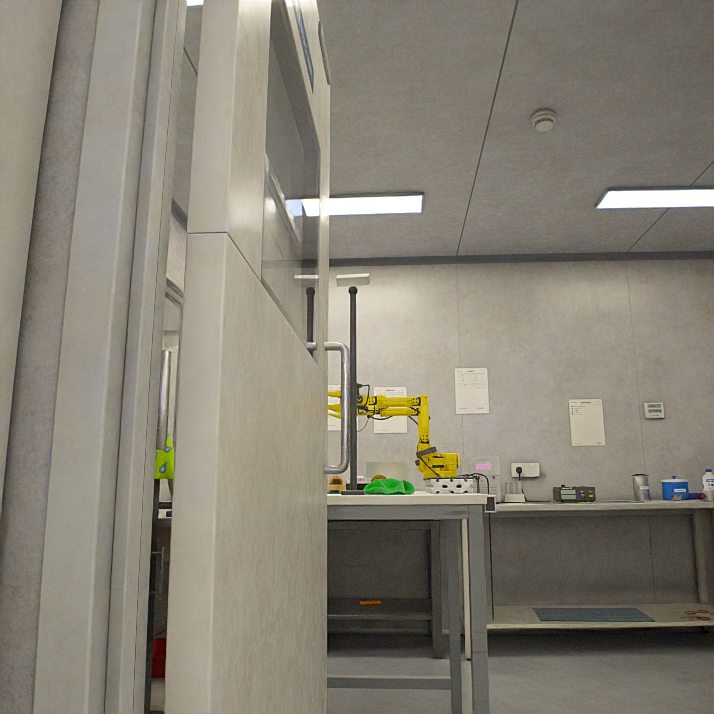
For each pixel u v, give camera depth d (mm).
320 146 1512
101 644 484
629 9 2014
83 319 520
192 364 636
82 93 575
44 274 539
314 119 1404
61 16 595
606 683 2787
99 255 531
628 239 3980
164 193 641
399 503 1573
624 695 2618
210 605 587
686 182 3208
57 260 541
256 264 801
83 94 574
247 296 750
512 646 3482
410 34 2145
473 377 4130
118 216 537
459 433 4066
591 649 3378
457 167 3073
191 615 586
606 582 3823
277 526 907
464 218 3669
